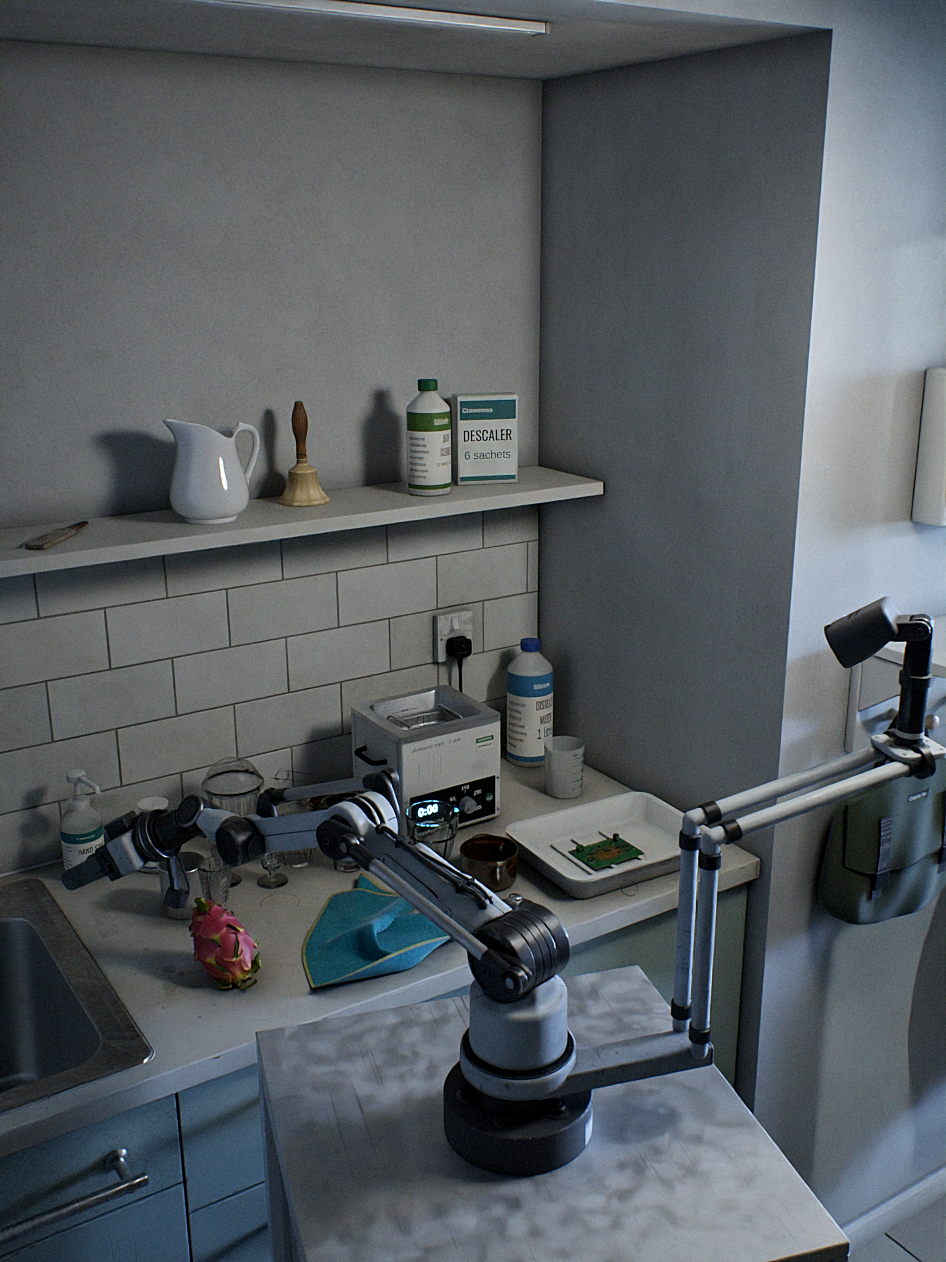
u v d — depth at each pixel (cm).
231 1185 161.1
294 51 179.3
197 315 191.4
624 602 218.6
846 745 200.2
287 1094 139.1
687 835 128.2
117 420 188.8
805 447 179.0
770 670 191.3
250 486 203.1
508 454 214.4
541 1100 128.6
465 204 211.7
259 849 158.9
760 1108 212.8
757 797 130.2
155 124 181.2
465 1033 132.8
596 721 231.3
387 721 204.3
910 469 192.8
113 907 186.2
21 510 184.4
